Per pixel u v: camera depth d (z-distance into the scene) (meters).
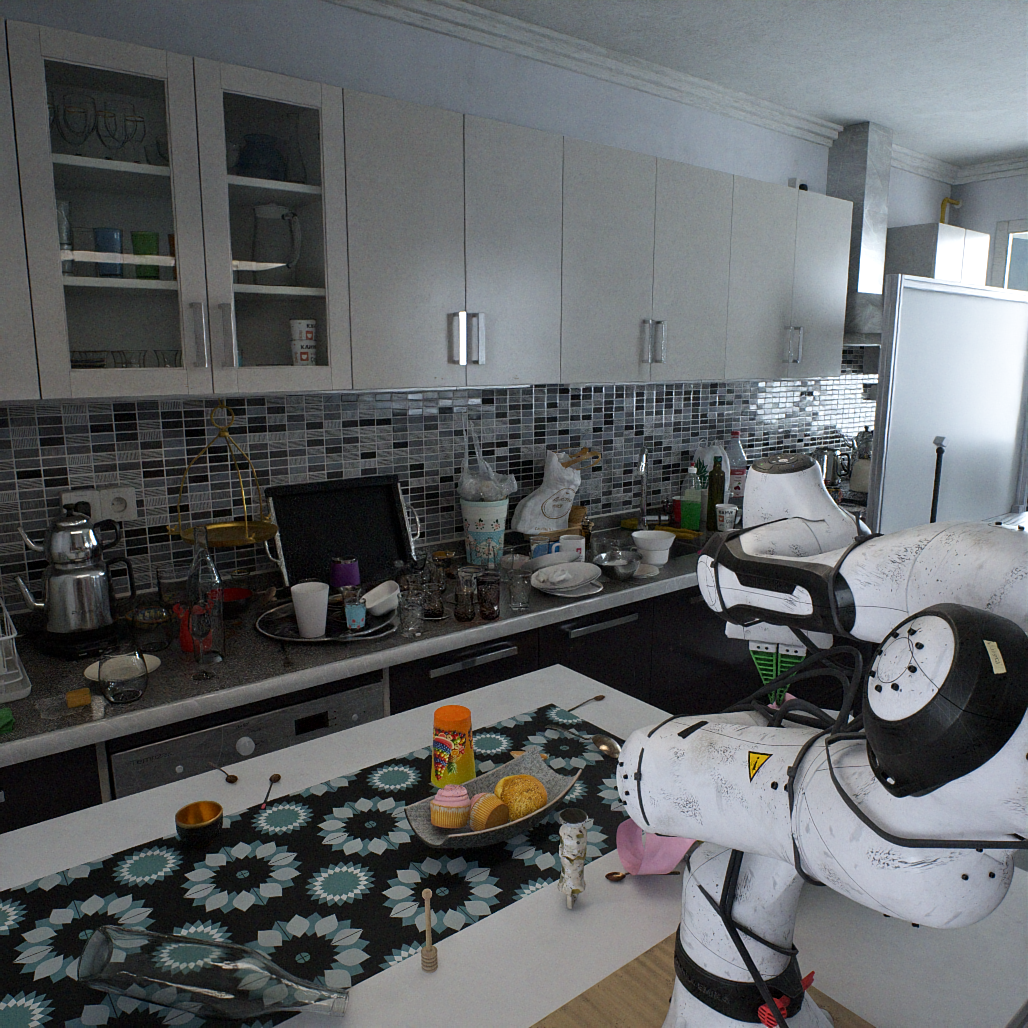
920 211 4.257
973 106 3.263
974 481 3.450
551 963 0.988
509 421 2.765
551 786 1.332
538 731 1.605
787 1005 0.746
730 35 2.573
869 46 2.645
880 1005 0.917
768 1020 0.725
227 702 1.615
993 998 0.923
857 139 3.544
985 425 3.432
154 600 2.105
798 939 1.026
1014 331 3.472
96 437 1.976
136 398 1.761
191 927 1.045
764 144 3.374
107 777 1.544
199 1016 0.901
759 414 3.641
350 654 1.815
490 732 1.601
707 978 0.762
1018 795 0.428
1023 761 0.419
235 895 1.109
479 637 1.994
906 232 3.867
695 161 3.131
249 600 2.052
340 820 1.294
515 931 1.044
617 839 1.213
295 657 1.795
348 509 2.396
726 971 0.754
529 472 2.856
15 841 1.227
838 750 0.582
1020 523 3.506
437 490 2.627
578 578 2.310
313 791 1.380
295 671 1.717
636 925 1.055
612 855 1.205
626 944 1.020
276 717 1.726
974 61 2.759
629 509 3.206
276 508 2.241
